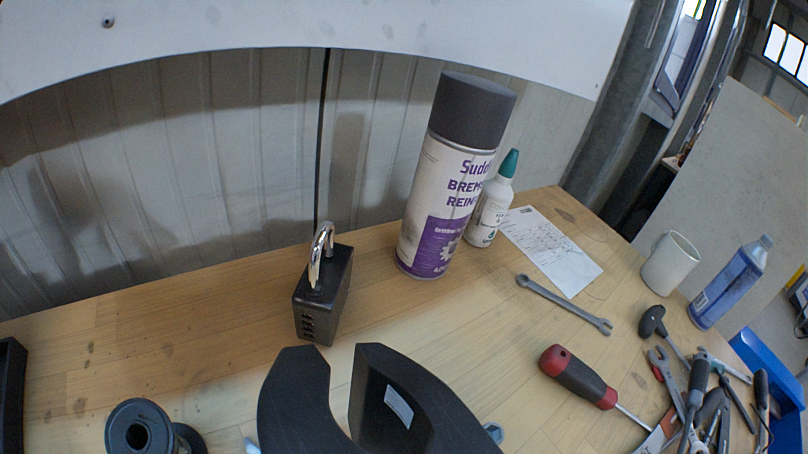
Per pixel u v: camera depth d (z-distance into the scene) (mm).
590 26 310
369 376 116
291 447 63
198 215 372
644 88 664
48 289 244
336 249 243
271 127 361
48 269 235
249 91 312
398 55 391
